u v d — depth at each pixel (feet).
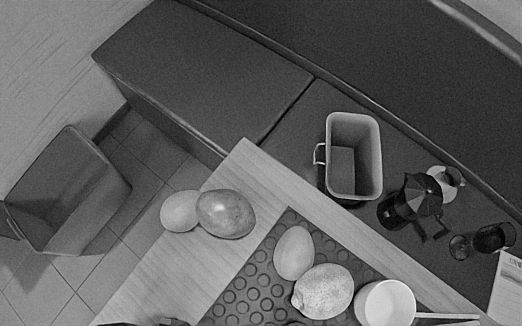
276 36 3.037
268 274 1.516
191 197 1.510
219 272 1.534
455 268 2.397
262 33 3.178
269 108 2.958
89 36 3.184
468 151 2.441
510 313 2.195
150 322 1.443
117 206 4.004
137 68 3.166
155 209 4.071
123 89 3.962
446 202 2.564
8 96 2.690
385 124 2.893
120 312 1.457
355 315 1.331
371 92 2.781
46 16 2.557
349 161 2.746
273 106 2.965
